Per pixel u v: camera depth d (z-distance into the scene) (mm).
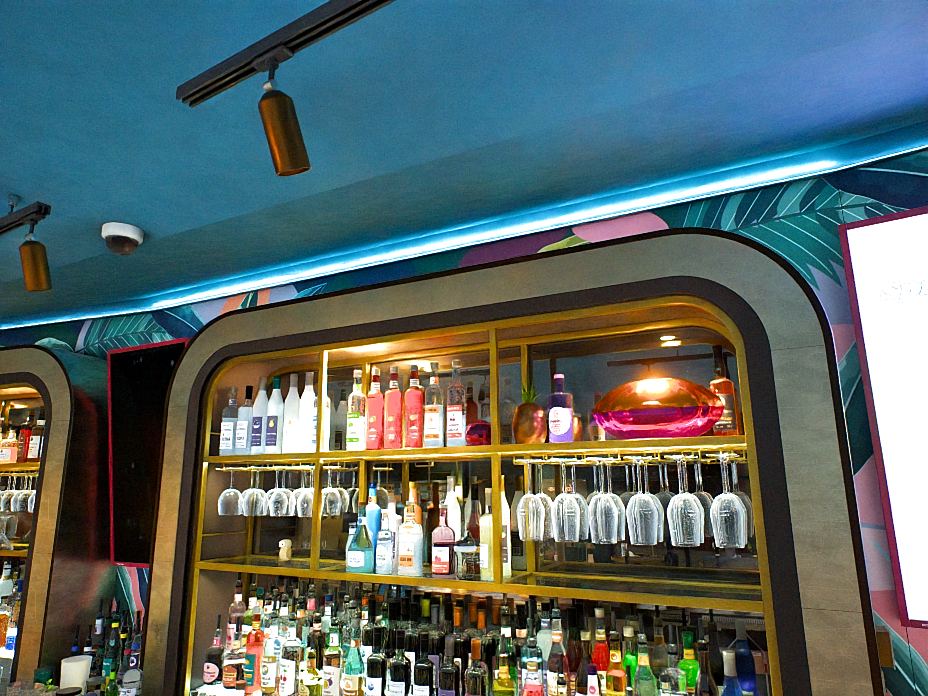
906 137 1887
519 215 2450
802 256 2028
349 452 2326
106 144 1466
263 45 1022
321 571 2282
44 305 3090
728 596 1738
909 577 1653
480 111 1350
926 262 1655
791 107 1415
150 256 2229
